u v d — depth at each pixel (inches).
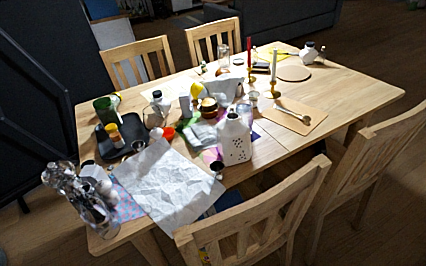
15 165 64.42
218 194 28.84
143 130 39.28
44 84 62.26
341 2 143.38
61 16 59.40
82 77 68.71
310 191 24.67
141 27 199.06
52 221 61.42
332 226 53.42
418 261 46.45
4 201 64.31
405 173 62.45
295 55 57.38
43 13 56.53
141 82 59.62
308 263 47.19
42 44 58.68
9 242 57.99
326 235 52.01
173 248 53.02
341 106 39.82
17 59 56.18
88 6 76.87
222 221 18.58
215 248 21.59
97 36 82.43
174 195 28.98
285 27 133.17
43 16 56.74
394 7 175.27
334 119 37.37
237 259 28.75
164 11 218.05
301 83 46.89
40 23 56.82
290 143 34.16
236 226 19.99
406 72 102.04
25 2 53.41
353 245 49.88
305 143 33.87
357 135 24.81
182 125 39.89
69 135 72.30
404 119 25.58
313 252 44.85
